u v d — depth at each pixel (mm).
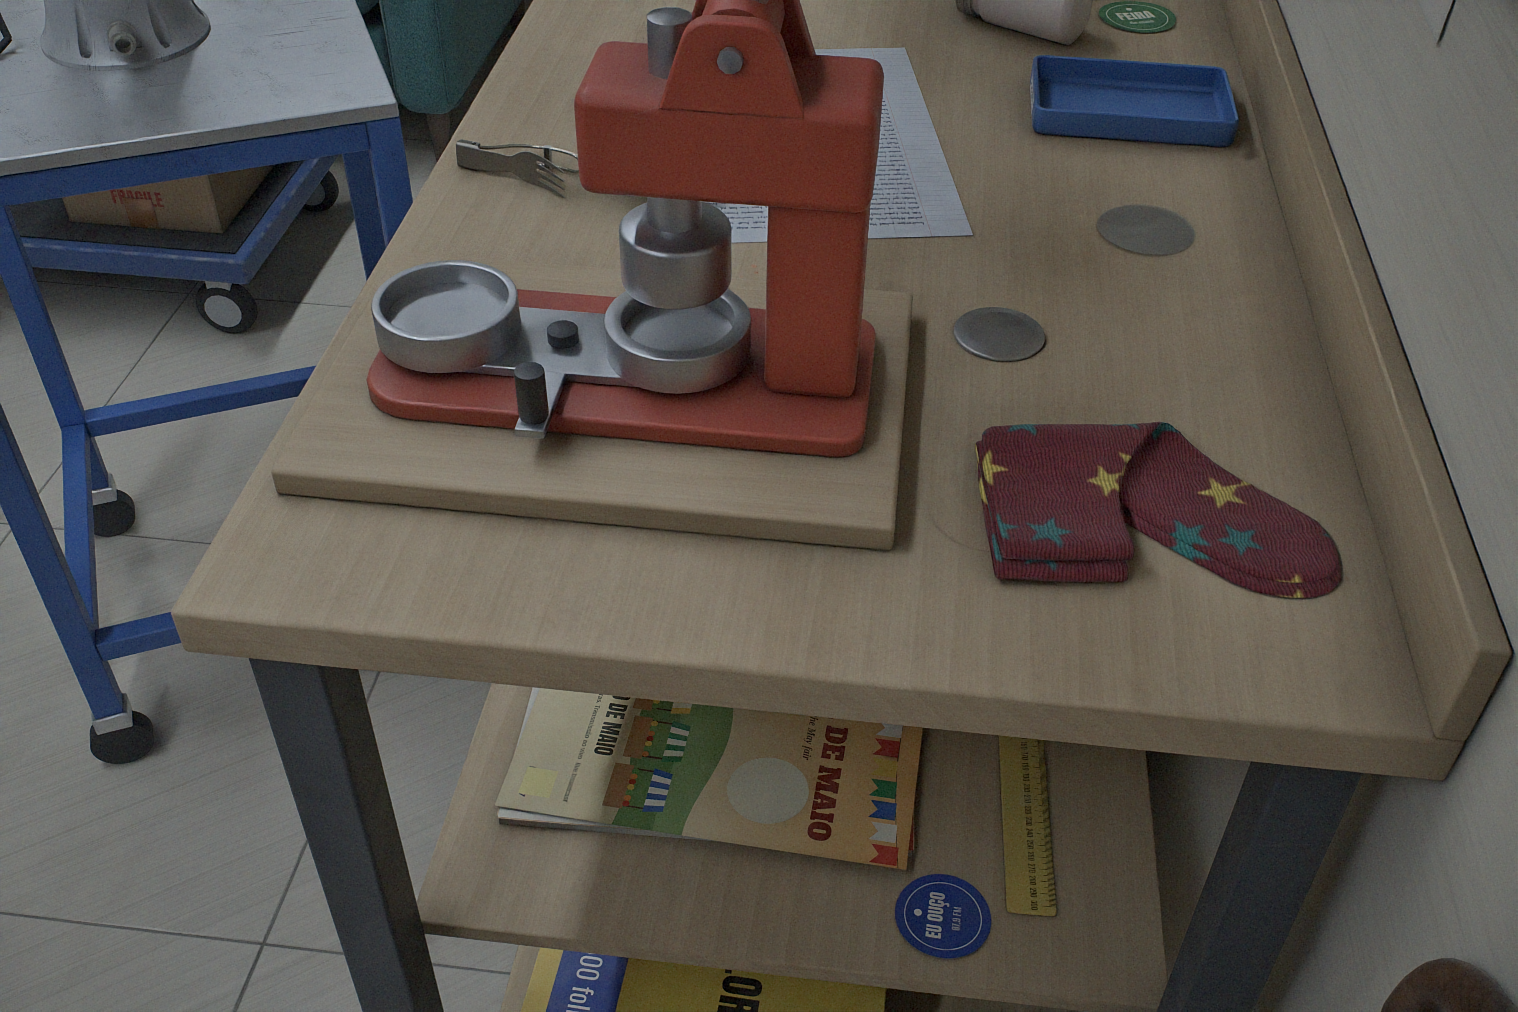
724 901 1002
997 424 833
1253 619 720
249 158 1340
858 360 825
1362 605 728
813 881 1015
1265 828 751
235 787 1737
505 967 1565
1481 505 679
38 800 1719
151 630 1648
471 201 1011
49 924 1595
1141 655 700
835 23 1244
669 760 1081
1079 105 1129
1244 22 1189
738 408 790
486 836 1039
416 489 762
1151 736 686
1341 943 813
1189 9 1278
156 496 2126
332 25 1478
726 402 794
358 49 1437
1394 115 852
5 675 1863
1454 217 745
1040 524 744
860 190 701
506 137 1081
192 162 1324
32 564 1531
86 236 2339
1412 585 707
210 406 1980
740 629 709
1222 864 814
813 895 1007
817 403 795
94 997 1531
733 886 1011
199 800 1722
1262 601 729
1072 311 921
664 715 1113
